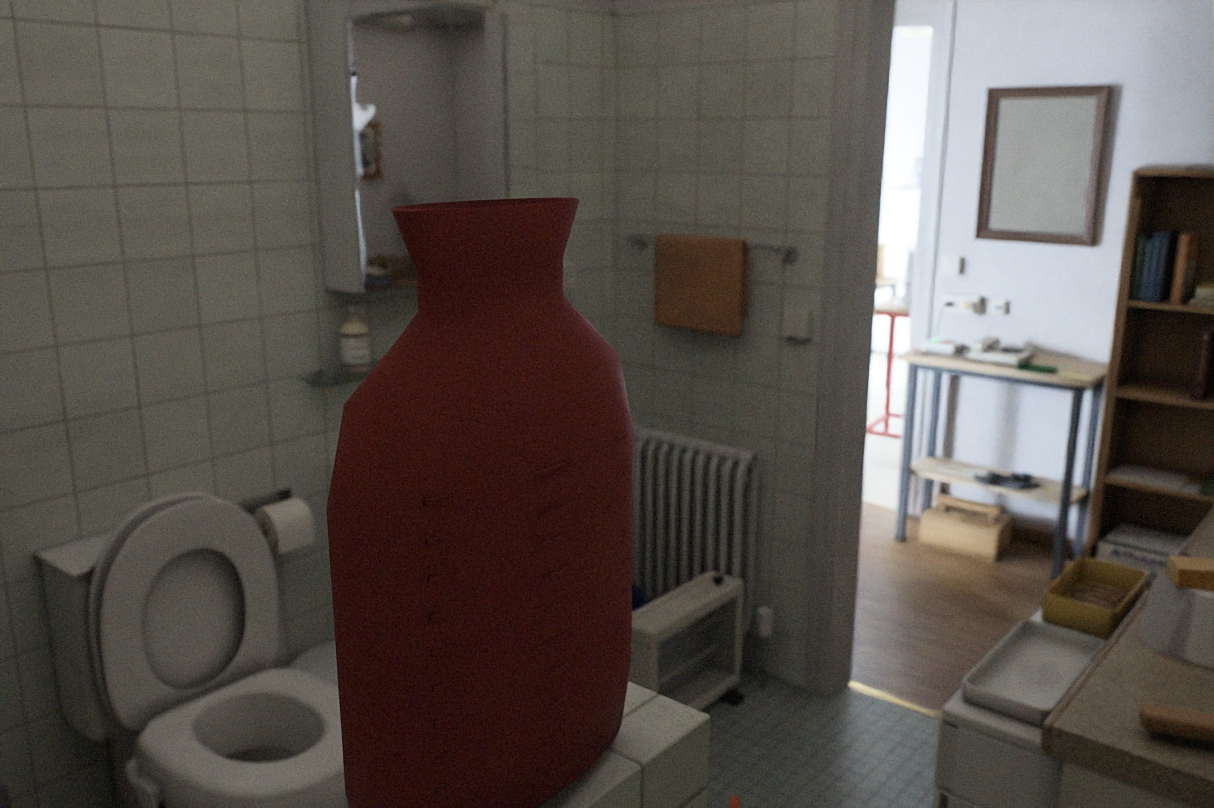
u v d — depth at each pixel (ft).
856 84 8.726
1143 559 12.123
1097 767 4.127
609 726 1.936
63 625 6.693
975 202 13.602
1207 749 4.056
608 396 1.781
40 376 6.624
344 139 7.636
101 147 6.687
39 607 6.853
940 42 13.465
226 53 7.231
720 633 10.088
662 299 10.179
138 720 6.644
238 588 7.197
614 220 10.693
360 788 1.579
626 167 10.468
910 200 24.668
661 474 10.349
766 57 9.249
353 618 1.509
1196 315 12.166
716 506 10.358
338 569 1.498
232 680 7.134
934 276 14.140
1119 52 12.210
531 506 1.629
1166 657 4.773
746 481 10.085
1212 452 12.330
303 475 8.286
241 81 7.349
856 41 8.656
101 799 7.407
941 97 13.588
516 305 1.621
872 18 8.576
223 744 6.921
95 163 6.674
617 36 10.236
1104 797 4.139
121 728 6.856
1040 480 13.443
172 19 6.906
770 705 9.959
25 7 6.221
